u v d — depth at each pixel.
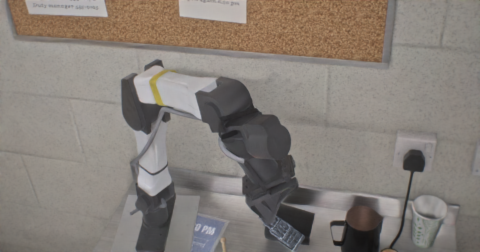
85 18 1.250
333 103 1.230
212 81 0.957
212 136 1.379
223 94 0.910
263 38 1.164
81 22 1.259
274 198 1.001
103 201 1.643
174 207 1.418
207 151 1.413
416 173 1.286
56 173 1.623
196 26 1.189
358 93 1.198
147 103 1.096
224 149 0.947
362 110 1.221
